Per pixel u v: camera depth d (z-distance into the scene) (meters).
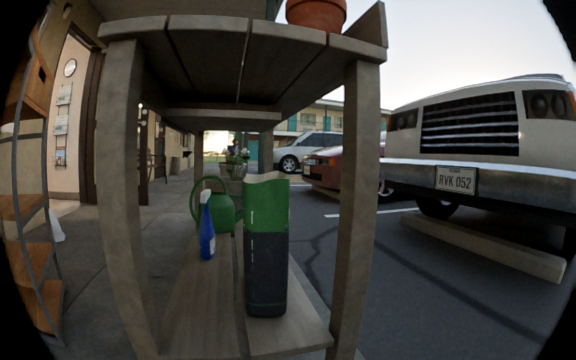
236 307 0.871
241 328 0.742
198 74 0.503
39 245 0.524
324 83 0.578
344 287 0.447
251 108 0.738
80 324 0.493
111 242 0.304
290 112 1.000
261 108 0.747
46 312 0.296
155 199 2.926
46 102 0.528
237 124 0.848
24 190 0.959
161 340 0.378
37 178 1.195
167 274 1.060
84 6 1.341
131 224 0.326
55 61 1.203
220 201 1.159
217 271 0.754
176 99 0.731
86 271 0.871
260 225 0.501
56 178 2.192
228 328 0.472
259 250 0.506
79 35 1.550
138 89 0.336
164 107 0.596
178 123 0.793
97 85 2.147
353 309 0.455
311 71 0.496
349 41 0.376
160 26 0.281
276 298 0.521
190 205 1.141
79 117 2.266
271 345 0.429
